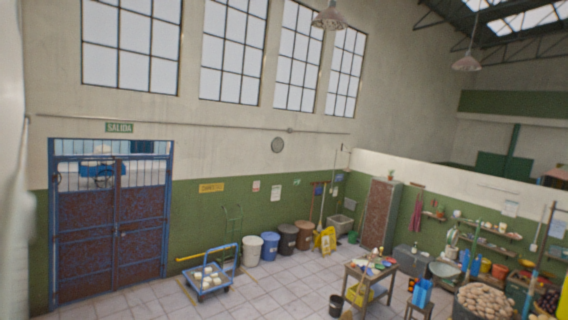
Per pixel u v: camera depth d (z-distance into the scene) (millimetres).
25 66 3413
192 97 4764
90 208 4163
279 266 5951
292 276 5650
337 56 6979
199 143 5007
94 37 3850
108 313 4185
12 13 1432
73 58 3678
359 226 7613
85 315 4104
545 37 11346
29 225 841
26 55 3401
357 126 7927
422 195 6477
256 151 5845
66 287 4175
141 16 4150
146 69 4326
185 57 4563
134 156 4374
